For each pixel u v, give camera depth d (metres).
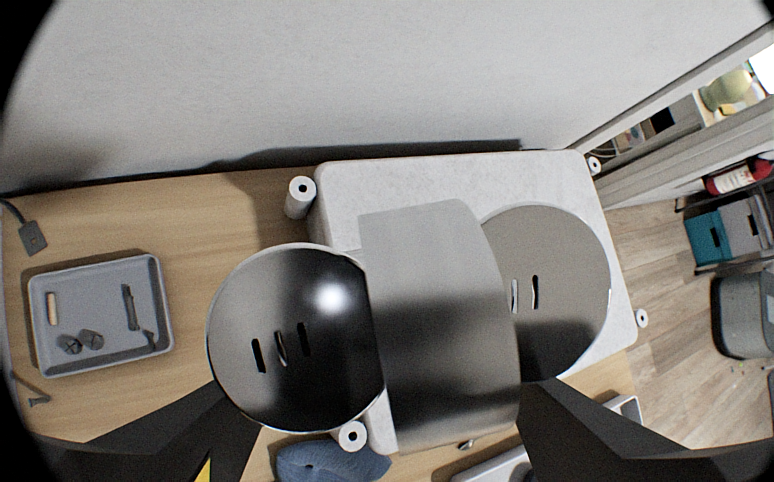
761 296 1.768
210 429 0.080
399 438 0.050
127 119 0.309
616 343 0.489
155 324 0.354
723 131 1.206
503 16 0.307
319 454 0.365
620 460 0.065
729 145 1.196
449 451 0.445
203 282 0.386
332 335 0.074
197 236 0.394
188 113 0.330
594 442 0.073
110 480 0.051
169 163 0.406
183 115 0.330
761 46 0.408
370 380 0.076
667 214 2.048
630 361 1.646
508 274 0.077
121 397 0.329
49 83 0.234
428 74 0.369
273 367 0.072
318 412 0.074
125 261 0.348
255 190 0.431
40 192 0.372
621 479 0.065
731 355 1.954
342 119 0.414
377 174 0.408
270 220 0.429
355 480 0.367
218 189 0.415
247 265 0.070
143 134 0.339
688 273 2.002
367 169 0.405
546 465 0.092
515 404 0.052
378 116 0.427
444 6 0.281
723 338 1.912
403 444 0.052
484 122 0.512
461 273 0.050
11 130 0.258
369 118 0.427
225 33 0.252
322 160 0.506
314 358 0.073
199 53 0.263
